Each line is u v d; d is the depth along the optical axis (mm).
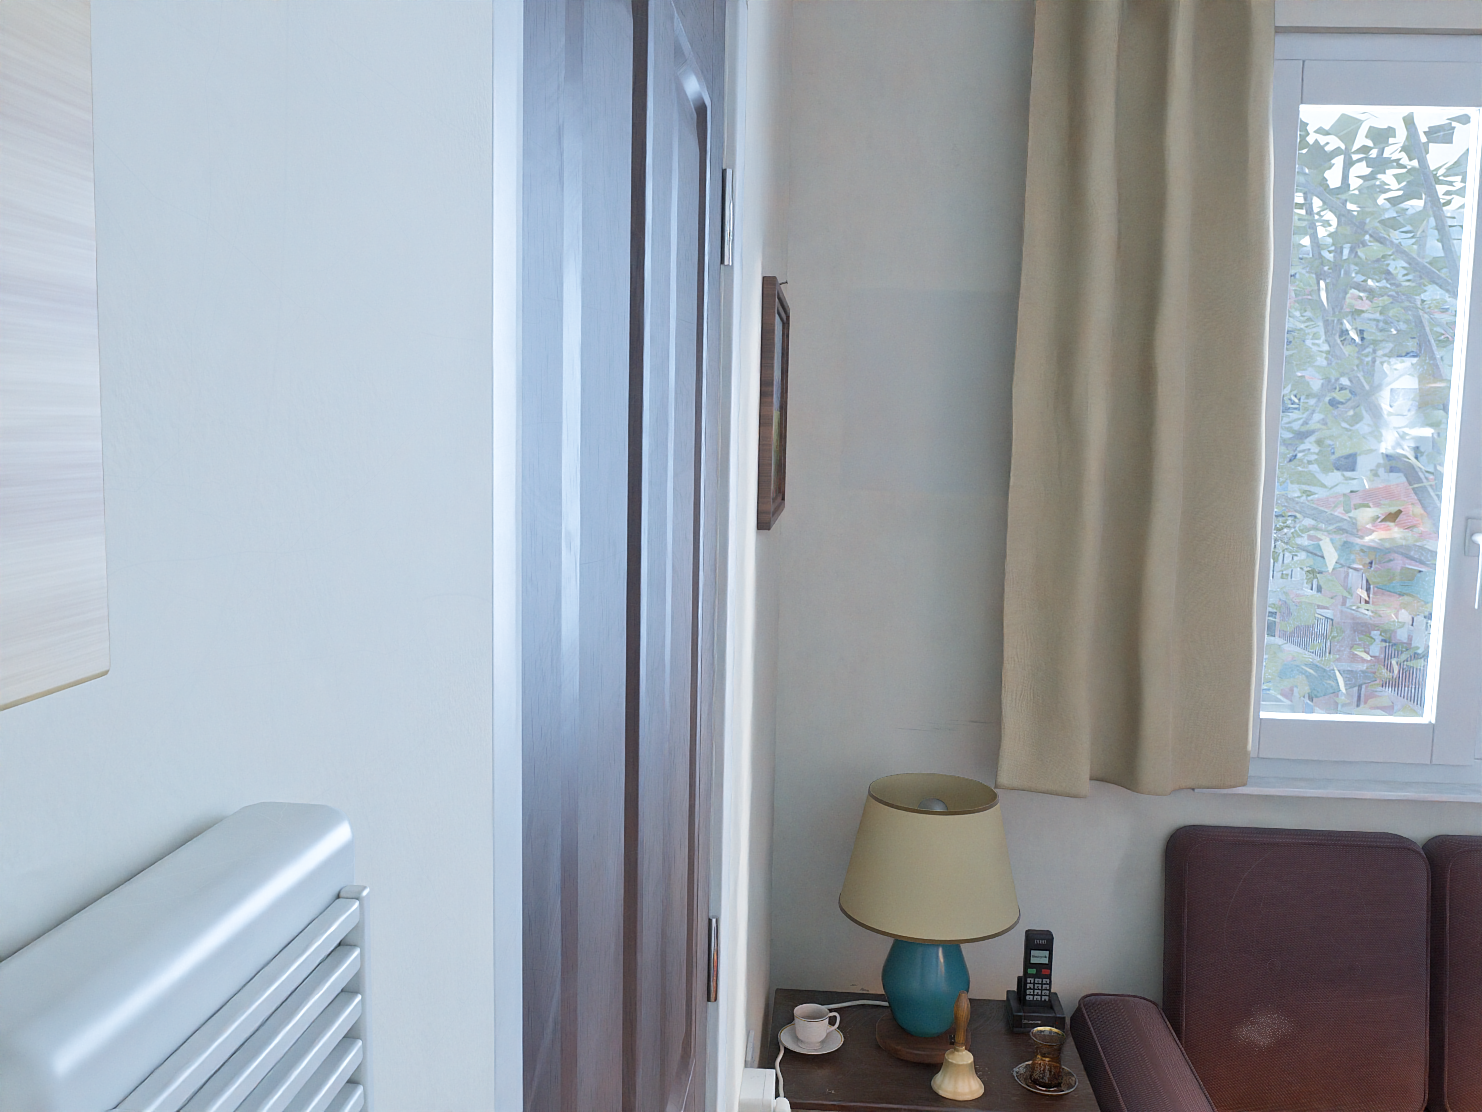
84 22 132
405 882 295
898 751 2291
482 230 343
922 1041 2024
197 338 192
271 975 169
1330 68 2109
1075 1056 2032
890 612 2264
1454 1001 2108
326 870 194
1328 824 2245
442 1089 328
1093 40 2011
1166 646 2087
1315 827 2248
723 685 1229
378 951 279
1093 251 2028
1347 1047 2087
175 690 189
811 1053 1997
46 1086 125
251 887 172
